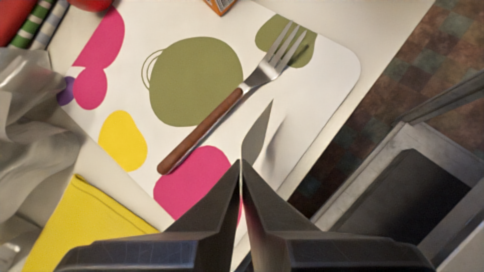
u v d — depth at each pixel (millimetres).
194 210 80
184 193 250
